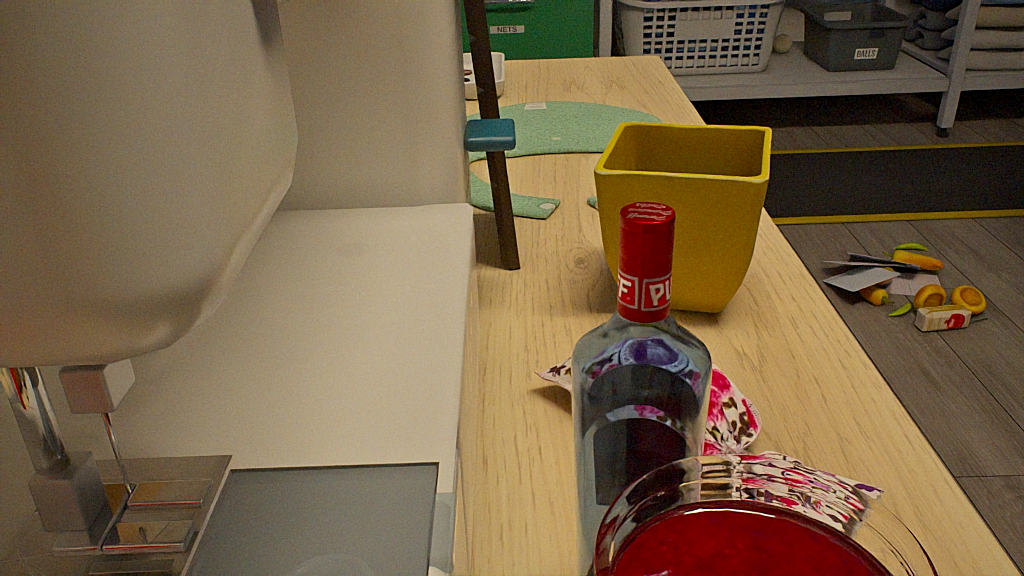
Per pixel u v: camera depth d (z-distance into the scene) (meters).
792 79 2.967
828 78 2.963
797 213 2.450
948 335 1.870
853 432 0.390
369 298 0.336
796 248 2.269
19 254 0.124
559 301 0.505
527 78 0.956
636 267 0.227
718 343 0.460
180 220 0.132
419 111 0.397
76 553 0.209
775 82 2.940
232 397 0.280
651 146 0.514
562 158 0.723
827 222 2.398
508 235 0.529
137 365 0.299
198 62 0.133
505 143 0.441
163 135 0.126
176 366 0.297
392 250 0.374
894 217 2.405
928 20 3.213
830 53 3.001
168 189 0.129
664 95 0.880
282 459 0.251
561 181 0.676
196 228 0.136
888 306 1.987
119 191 0.124
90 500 0.214
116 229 0.126
